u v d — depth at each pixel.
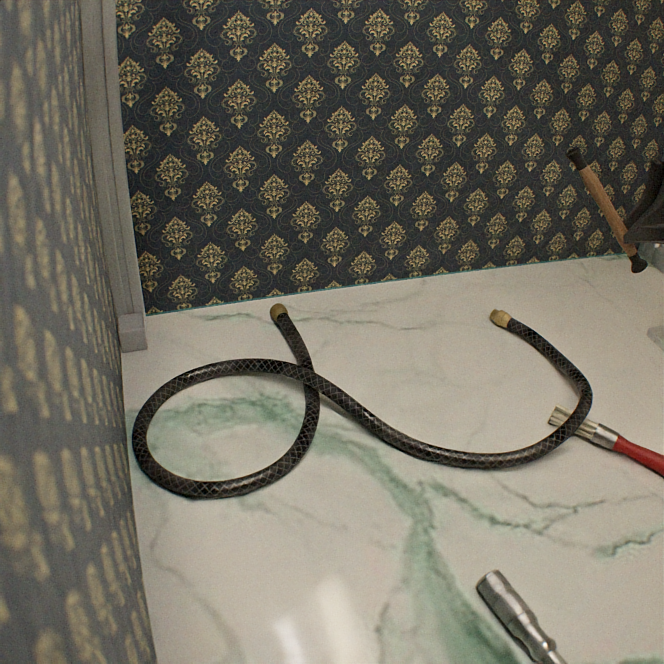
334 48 0.727
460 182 0.903
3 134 0.235
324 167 0.826
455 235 0.959
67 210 0.438
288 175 0.817
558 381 0.796
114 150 0.684
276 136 0.779
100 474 0.419
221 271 0.874
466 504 0.632
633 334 0.890
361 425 0.722
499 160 0.899
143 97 0.693
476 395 0.770
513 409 0.751
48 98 0.364
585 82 0.854
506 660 0.485
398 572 0.564
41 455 0.248
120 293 0.800
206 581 0.546
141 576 0.531
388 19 0.721
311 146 0.802
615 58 0.839
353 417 0.714
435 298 0.942
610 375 0.809
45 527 0.226
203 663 0.477
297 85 0.745
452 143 0.859
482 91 0.821
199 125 0.738
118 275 0.783
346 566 0.568
